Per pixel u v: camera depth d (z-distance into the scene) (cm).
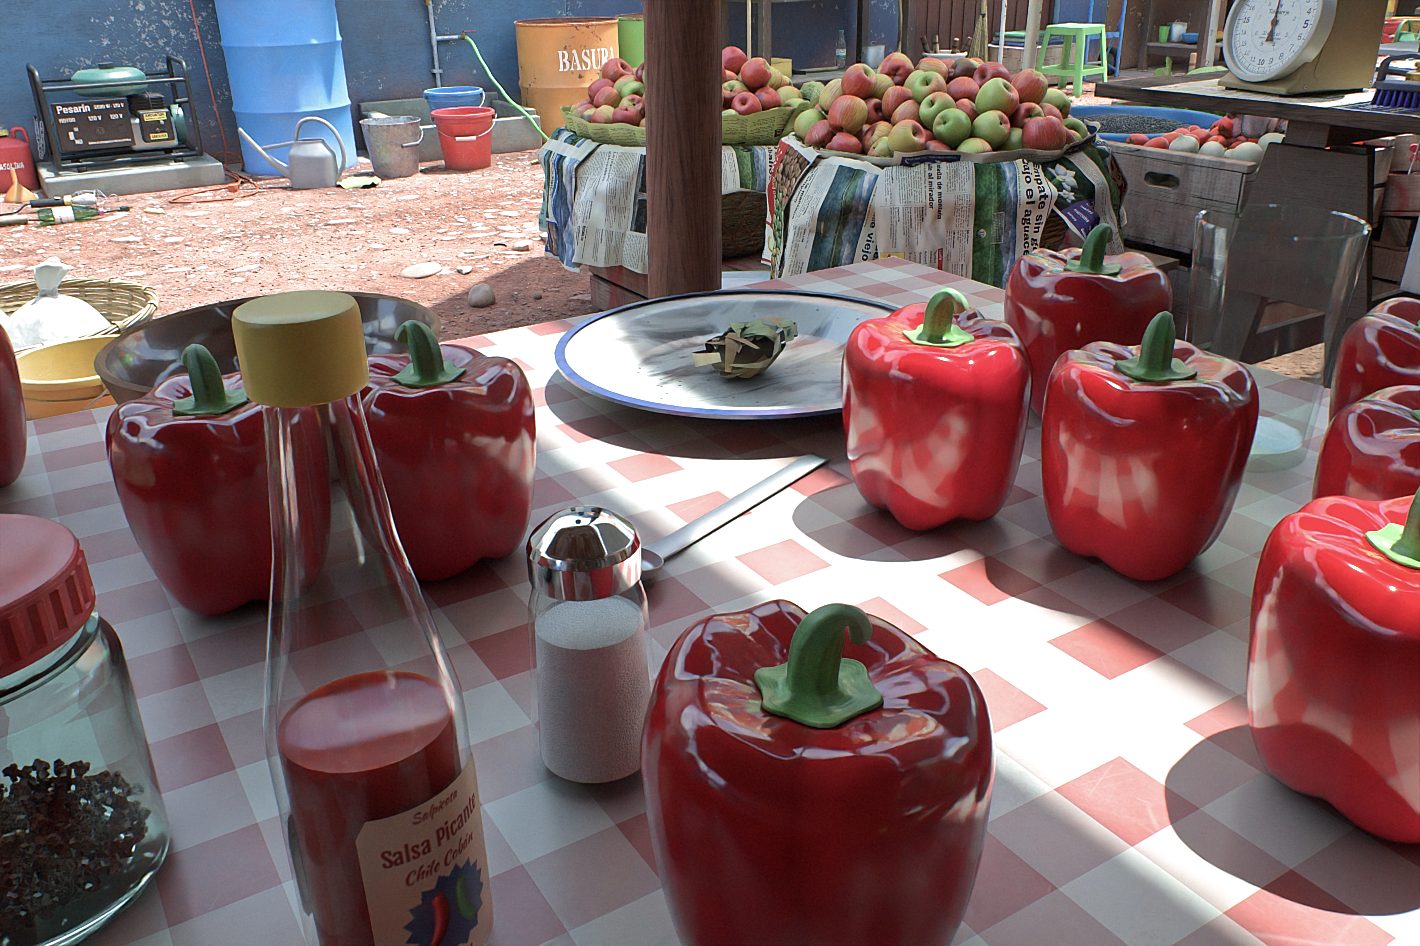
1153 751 37.7
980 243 230.8
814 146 246.4
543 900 32.4
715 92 129.3
